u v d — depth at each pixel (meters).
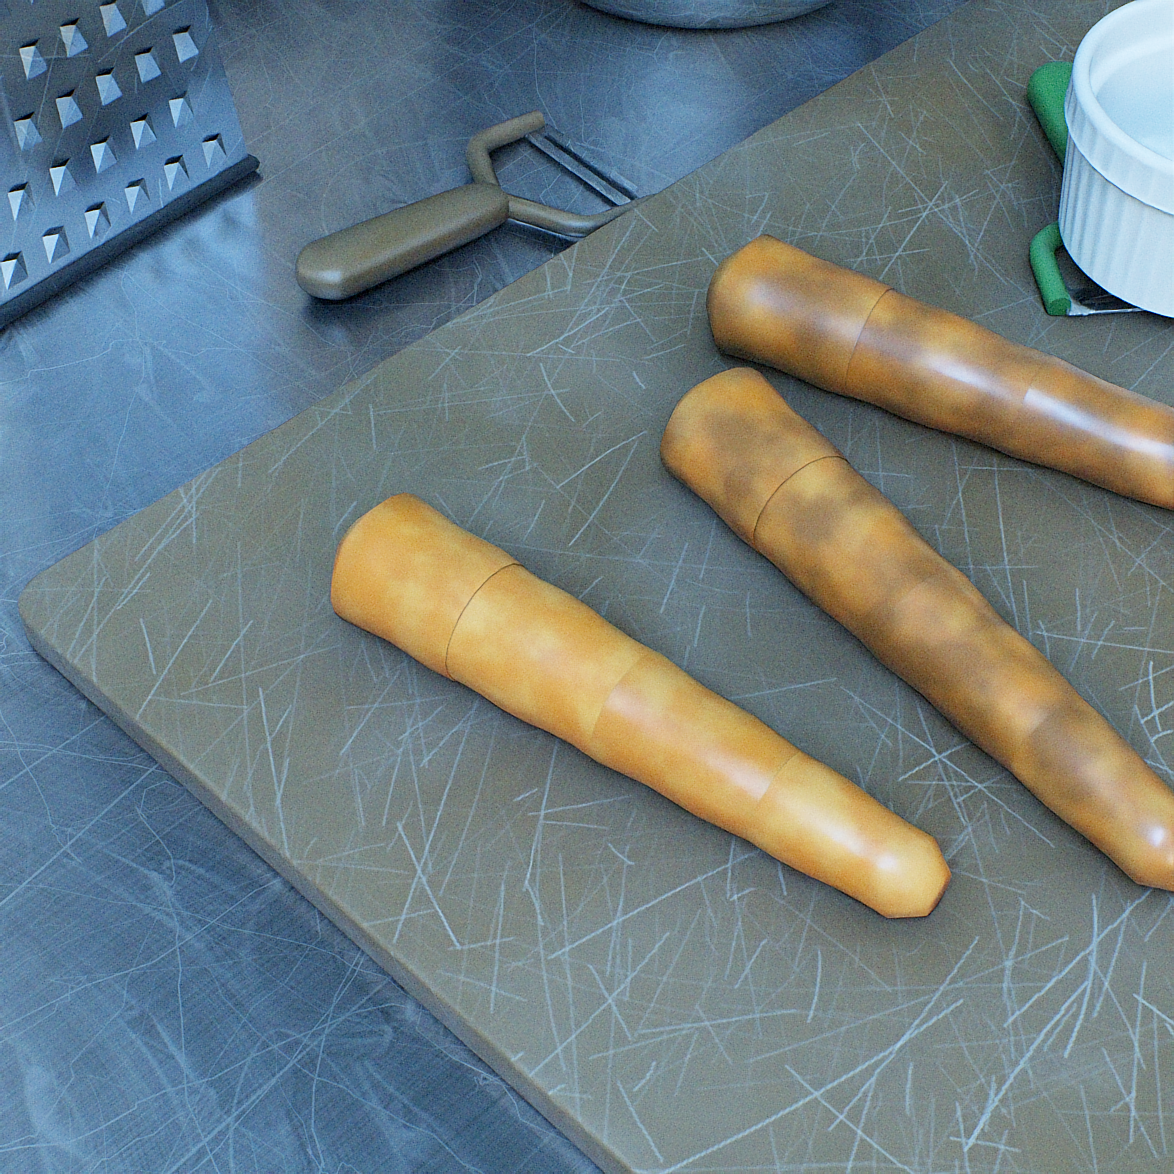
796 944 0.416
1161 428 0.493
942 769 0.449
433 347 0.555
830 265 0.530
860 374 0.520
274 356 0.571
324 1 0.711
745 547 0.499
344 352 0.572
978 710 0.439
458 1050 0.413
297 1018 0.418
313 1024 0.417
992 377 0.506
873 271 0.578
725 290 0.529
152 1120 0.402
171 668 0.472
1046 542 0.499
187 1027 0.417
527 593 0.447
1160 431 0.493
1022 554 0.496
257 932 0.433
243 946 0.431
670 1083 0.394
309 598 0.488
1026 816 0.439
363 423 0.533
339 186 0.631
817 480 0.473
